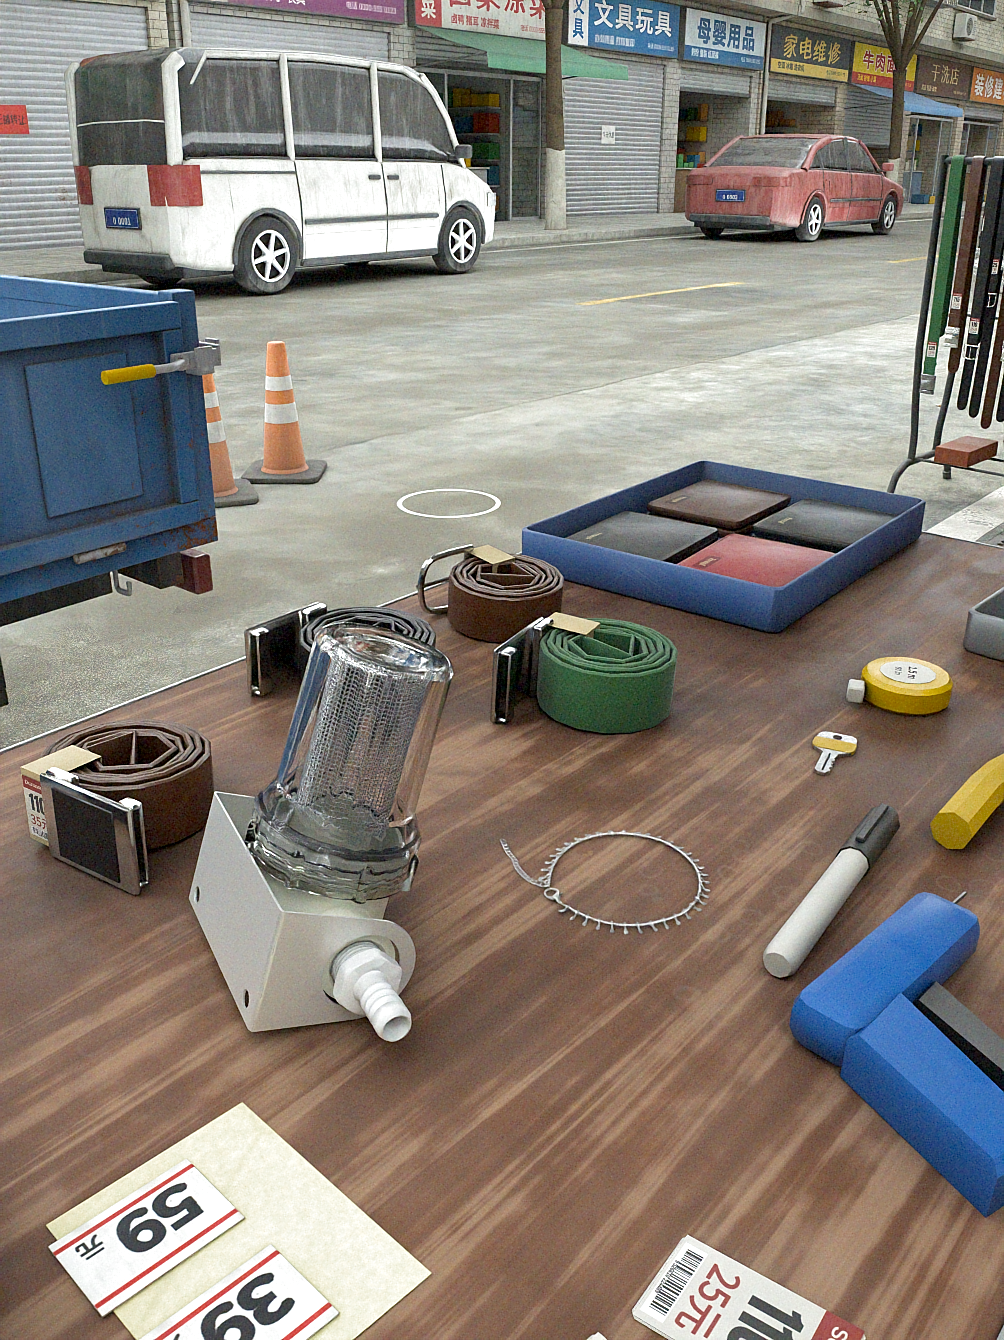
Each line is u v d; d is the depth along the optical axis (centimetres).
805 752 64.9
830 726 67.9
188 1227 35.5
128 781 53.6
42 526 142.8
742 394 547.8
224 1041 43.4
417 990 46.2
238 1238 35.2
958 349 354.5
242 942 43.9
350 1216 36.1
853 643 79.6
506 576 80.7
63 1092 40.8
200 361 150.4
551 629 70.5
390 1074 41.9
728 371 607.5
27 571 143.3
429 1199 36.8
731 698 71.4
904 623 83.1
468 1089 41.2
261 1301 33.1
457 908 51.3
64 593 173.1
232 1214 35.9
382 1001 41.3
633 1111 40.3
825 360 645.0
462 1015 44.8
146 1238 35.1
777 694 71.9
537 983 46.6
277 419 391.4
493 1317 32.9
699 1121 39.9
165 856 54.9
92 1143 38.7
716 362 634.4
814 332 751.6
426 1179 37.5
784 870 54.1
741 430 474.4
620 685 65.3
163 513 154.1
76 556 146.5
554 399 532.8
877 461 427.4
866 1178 37.5
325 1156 38.4
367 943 43.9
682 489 108.1
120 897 51.8
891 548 96.0
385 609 74.5
